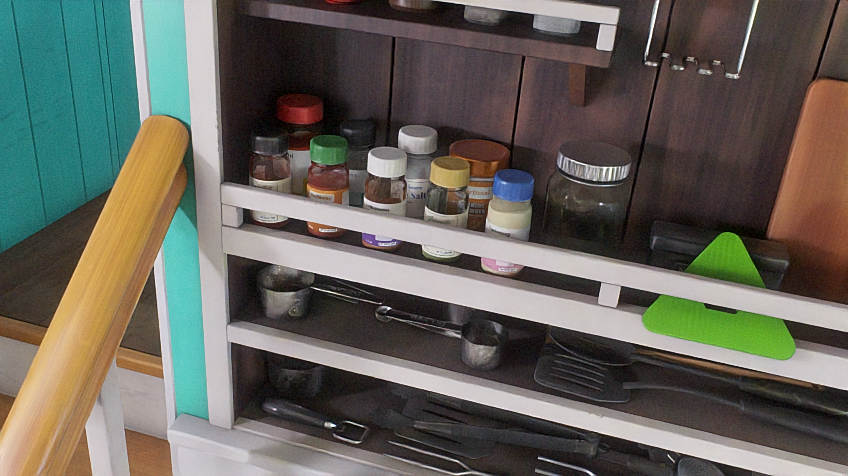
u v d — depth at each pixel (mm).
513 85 837
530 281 795
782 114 773
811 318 690
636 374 865
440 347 882
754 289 698
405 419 943
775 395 831
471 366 848
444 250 801
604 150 779
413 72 862
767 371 723
